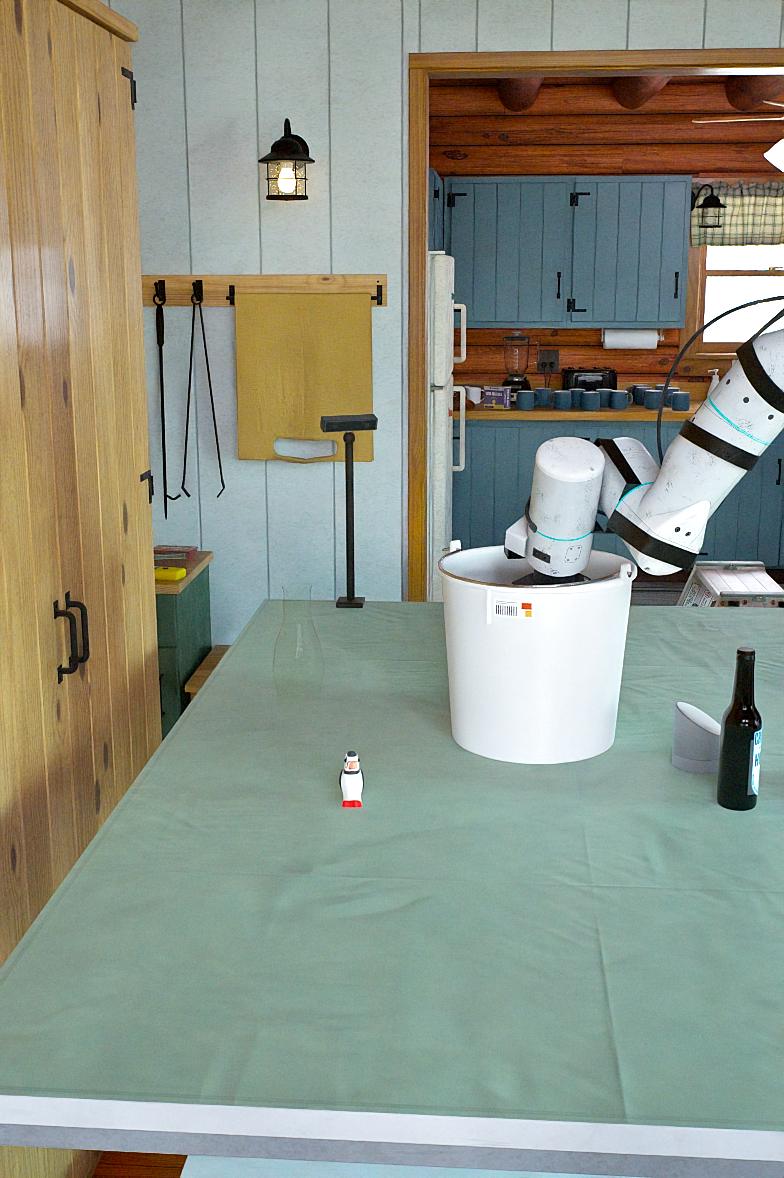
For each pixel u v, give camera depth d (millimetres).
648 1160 1209
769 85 6304
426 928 1545
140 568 2665
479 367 7534
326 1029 1340
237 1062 1285
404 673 2515
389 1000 1393
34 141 2023
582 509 1918
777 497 6950
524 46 3702
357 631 2806
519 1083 1251
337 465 4018
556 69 3709
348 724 2235
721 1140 1187
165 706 3751
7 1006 1383
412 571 4057
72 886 1651
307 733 2192
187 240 3898
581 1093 1236
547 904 1602
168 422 4028
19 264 1969
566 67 3702
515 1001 1391
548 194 6965
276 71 3769
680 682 2457
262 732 2197
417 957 1480
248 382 3895
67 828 2235
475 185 6984
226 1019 1359
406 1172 2158
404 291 3883
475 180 6998
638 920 1563
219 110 3806
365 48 3736
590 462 1894
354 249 3866
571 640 1996
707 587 3863
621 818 1852
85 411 2294
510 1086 1246
